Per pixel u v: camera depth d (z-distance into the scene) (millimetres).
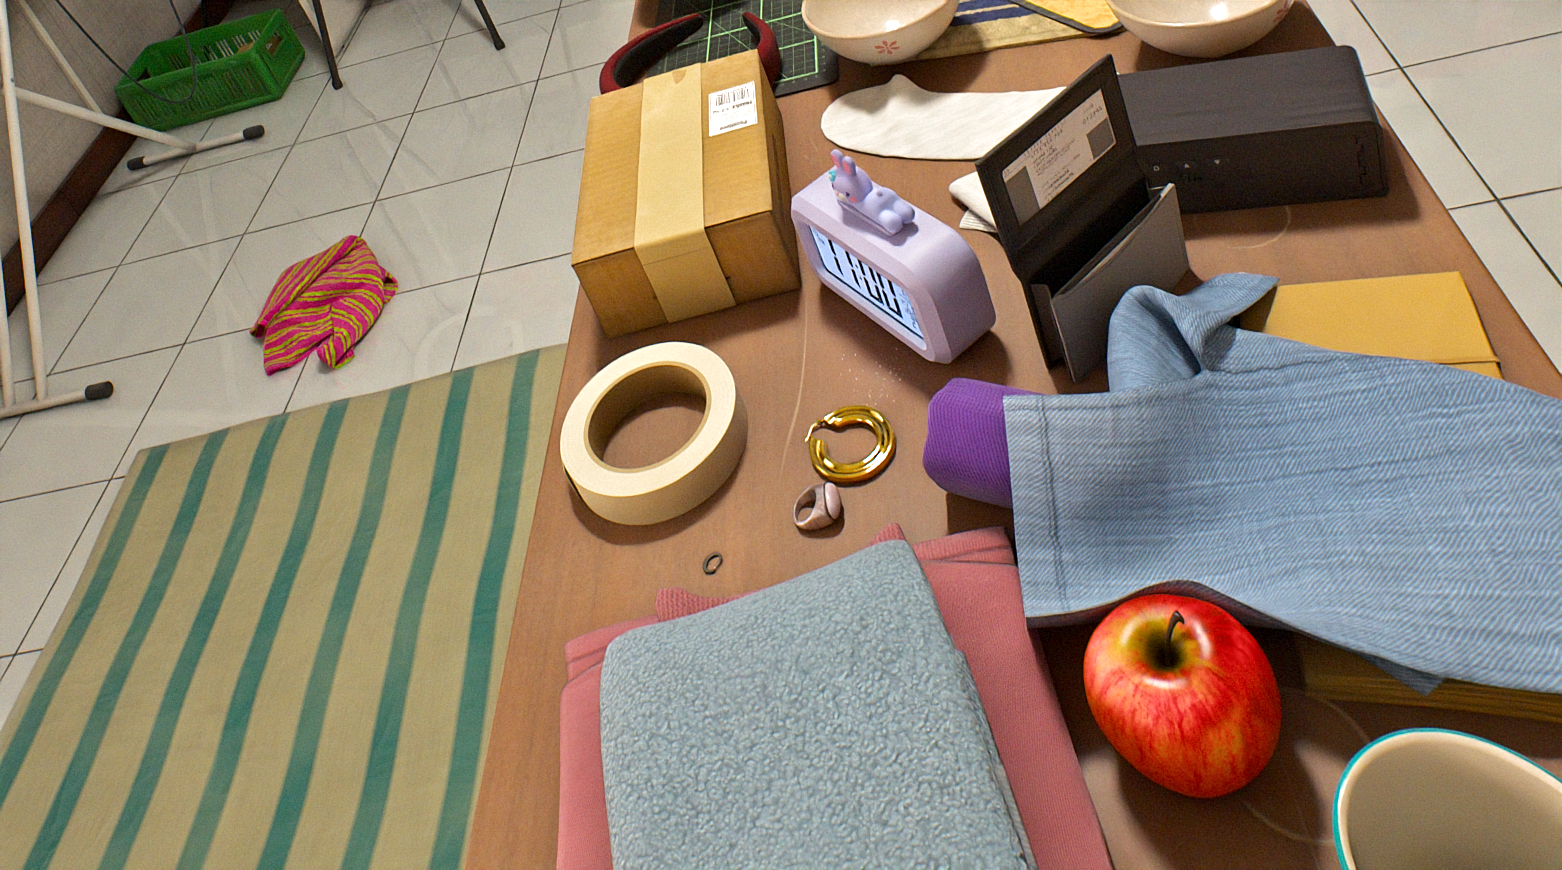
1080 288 699
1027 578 613
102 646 1820
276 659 1696
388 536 1809
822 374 787
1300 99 762
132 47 3311
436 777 1476
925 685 534
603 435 800
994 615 609
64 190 2936
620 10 2905
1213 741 499
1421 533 567
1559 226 1584
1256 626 577
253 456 2046
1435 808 452
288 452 2025
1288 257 742
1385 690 532
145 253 2721
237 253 2593
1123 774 546
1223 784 507
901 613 566
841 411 752
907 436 728
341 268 2342
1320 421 622
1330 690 541
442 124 2746
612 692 586
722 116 930
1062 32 990
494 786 638
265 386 2198
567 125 2566
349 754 1540
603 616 698
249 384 2218
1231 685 503
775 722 543
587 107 2597
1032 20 1017
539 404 1919
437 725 1532
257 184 2805
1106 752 555
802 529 701
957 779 497
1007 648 593
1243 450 624
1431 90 1845
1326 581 561
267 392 2182
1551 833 435
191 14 3576
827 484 703
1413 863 463
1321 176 758
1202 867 511
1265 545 588
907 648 550
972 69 996
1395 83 1882
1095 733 563
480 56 2953
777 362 808
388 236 2453
